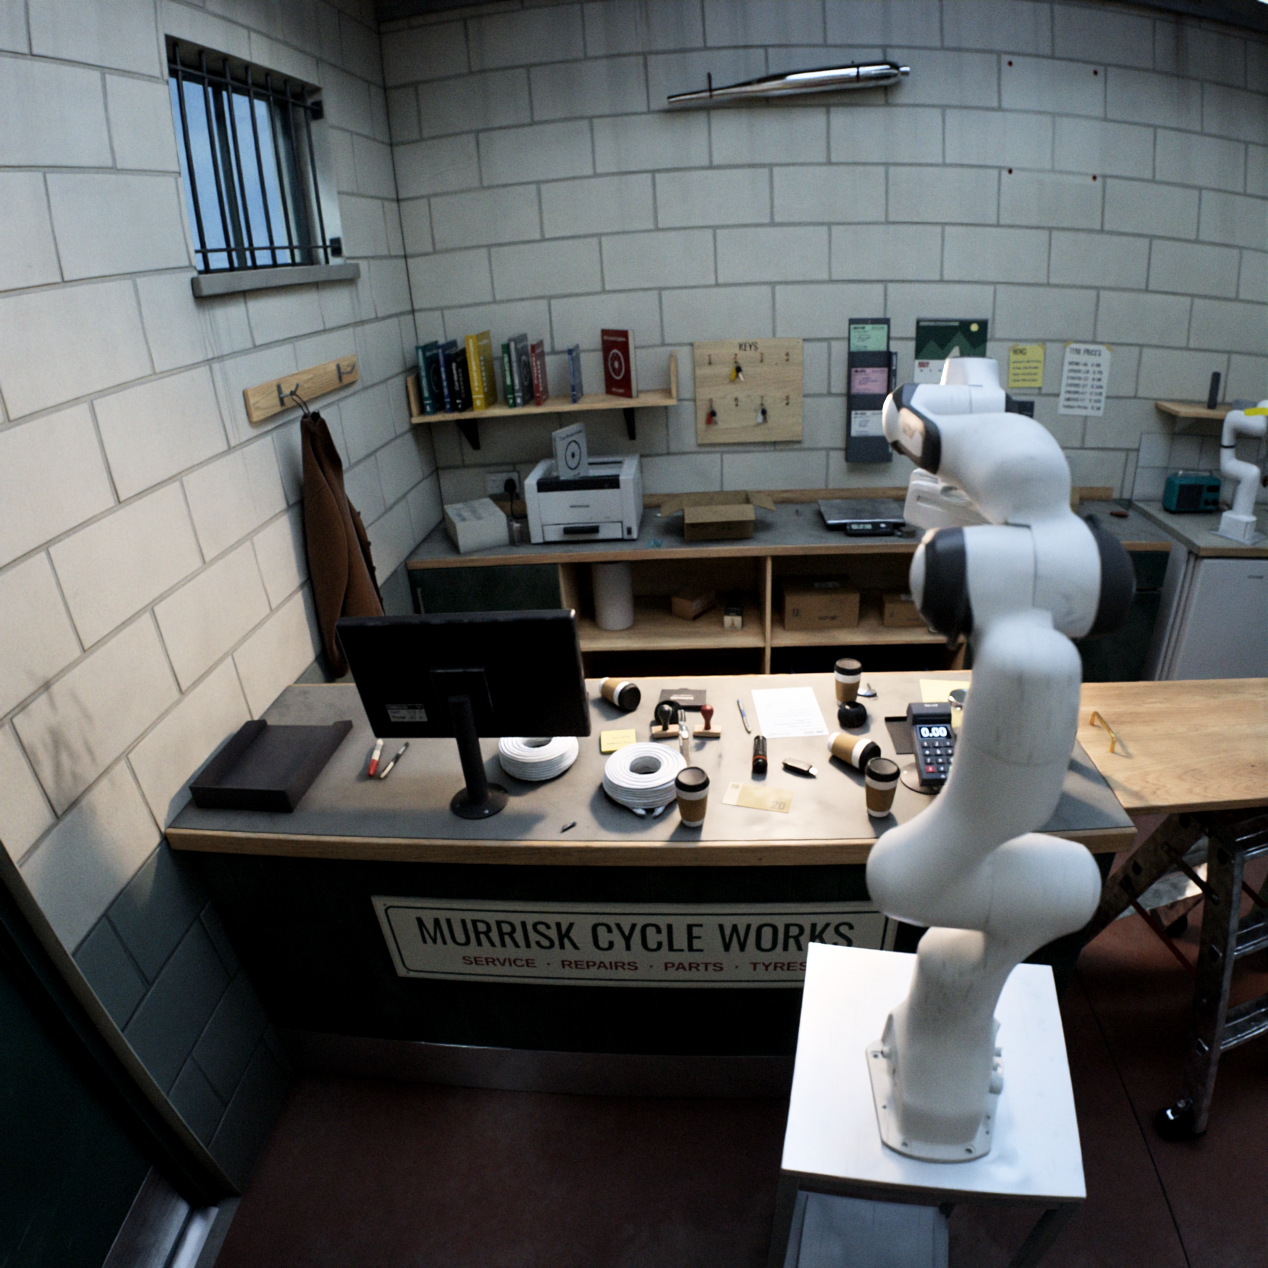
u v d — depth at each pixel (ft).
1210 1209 4.606
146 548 5.027
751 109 8.562
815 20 7.959
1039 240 8.908
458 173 9.182
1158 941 7.072
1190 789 4.674
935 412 3.241
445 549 10.135
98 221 4.264
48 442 4.059
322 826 5.088
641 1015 5.736
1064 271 9.047
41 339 3.920
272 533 6.723
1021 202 8.713
